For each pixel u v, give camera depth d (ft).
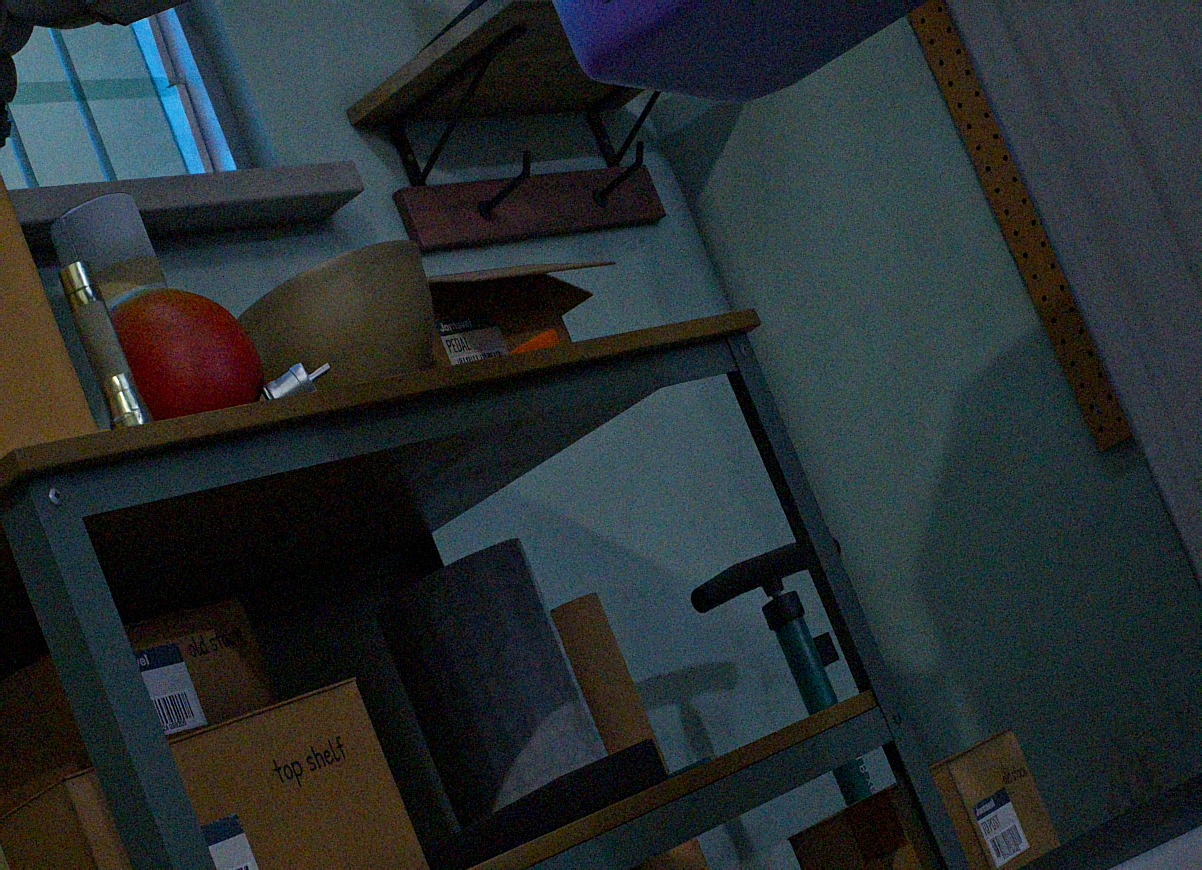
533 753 7.854
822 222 10.788
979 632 10.609
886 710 7.828
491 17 9.200
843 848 8.243
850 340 10.779
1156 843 5.368
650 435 10.265
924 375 10.614
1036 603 10.457
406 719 8.584
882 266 10.661
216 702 6.586
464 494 8.432
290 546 7.853
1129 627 10.251
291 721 6.511
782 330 10.947
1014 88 5.719
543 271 7.713
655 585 9.907
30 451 5.607
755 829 9.785
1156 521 10.141
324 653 8.414
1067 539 10.353
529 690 7.897
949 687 10.711
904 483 10.718
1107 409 10.122
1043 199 5.705
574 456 9.837
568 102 10.589
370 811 6.586
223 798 6.261
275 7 9.522
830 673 10.570
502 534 9.335
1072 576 10.359
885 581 10.817
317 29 9.661
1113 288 5.651
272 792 6.379
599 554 9.719
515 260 10.038
